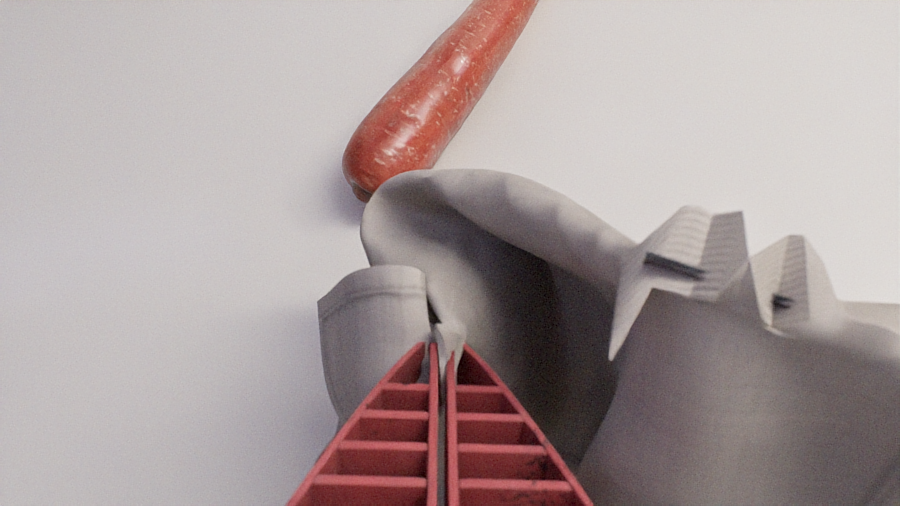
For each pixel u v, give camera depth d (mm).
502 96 371
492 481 138
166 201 376
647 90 361
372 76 385
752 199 337
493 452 146
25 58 418
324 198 365
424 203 246
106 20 420
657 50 368
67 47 417
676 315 129
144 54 408
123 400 345
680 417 139
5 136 403
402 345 183
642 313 140
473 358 174
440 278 198
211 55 402
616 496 164
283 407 334
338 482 137
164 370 347
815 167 338
